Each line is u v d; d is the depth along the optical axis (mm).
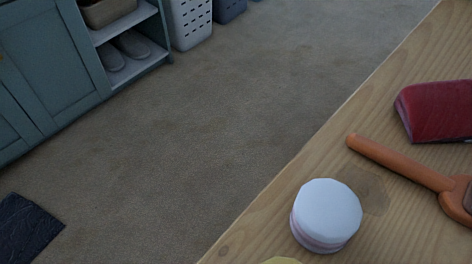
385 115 471
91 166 1411
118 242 1219
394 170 407
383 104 483
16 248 1190
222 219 1271
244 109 1605
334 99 1644
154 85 1699
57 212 1288
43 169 1402
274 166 1412
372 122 463
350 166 421
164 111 1595
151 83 1708
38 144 1476
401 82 510
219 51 1860
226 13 1945
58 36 1221
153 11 1524
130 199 1321
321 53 1850
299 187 403
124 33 1671
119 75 1615
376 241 364
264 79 1728
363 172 415
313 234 321
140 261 1179
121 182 1366
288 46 1886
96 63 1402
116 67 1608
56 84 1322
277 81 1719
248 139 1497
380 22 2019
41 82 1268
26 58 1176
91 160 1429
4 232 1223
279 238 365
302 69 1773
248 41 1913
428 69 527
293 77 1737
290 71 1764
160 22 1599
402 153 433
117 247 1209
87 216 1279
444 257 354
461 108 432
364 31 1966
